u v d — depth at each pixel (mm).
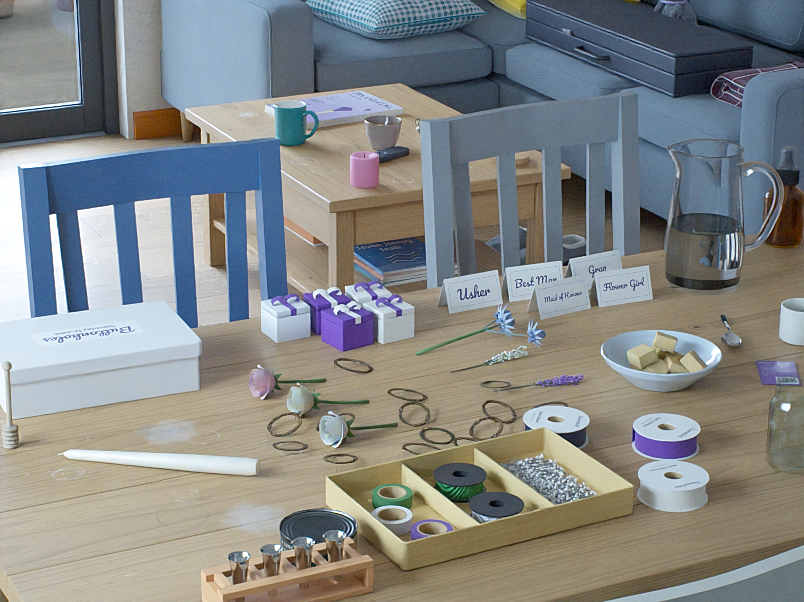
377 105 5196
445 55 5849
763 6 5802
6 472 2376
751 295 2965
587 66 5637
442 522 2219
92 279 5227
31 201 2978
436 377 2661
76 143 6434
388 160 4779
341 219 4538
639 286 2939
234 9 5762
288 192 4776
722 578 1788
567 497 2300
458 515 2231
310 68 5677
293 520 2194
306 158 4798
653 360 2624
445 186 3253
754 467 2403
